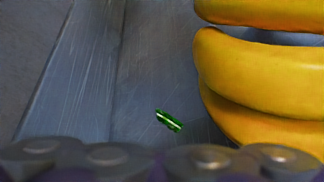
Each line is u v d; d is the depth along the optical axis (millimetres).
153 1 447
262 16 120
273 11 113
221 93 142
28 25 321
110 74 378
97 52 379
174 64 296
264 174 53
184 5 356
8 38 288
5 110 244
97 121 309
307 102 105
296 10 105
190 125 226
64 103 282
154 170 50
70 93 297
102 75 362
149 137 258
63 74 303
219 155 55
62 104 280
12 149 58
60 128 262
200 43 160
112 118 332
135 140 272
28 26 321
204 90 192
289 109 111
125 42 439
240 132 149
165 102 270
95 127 301
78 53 344
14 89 263
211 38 155
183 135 226
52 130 254
